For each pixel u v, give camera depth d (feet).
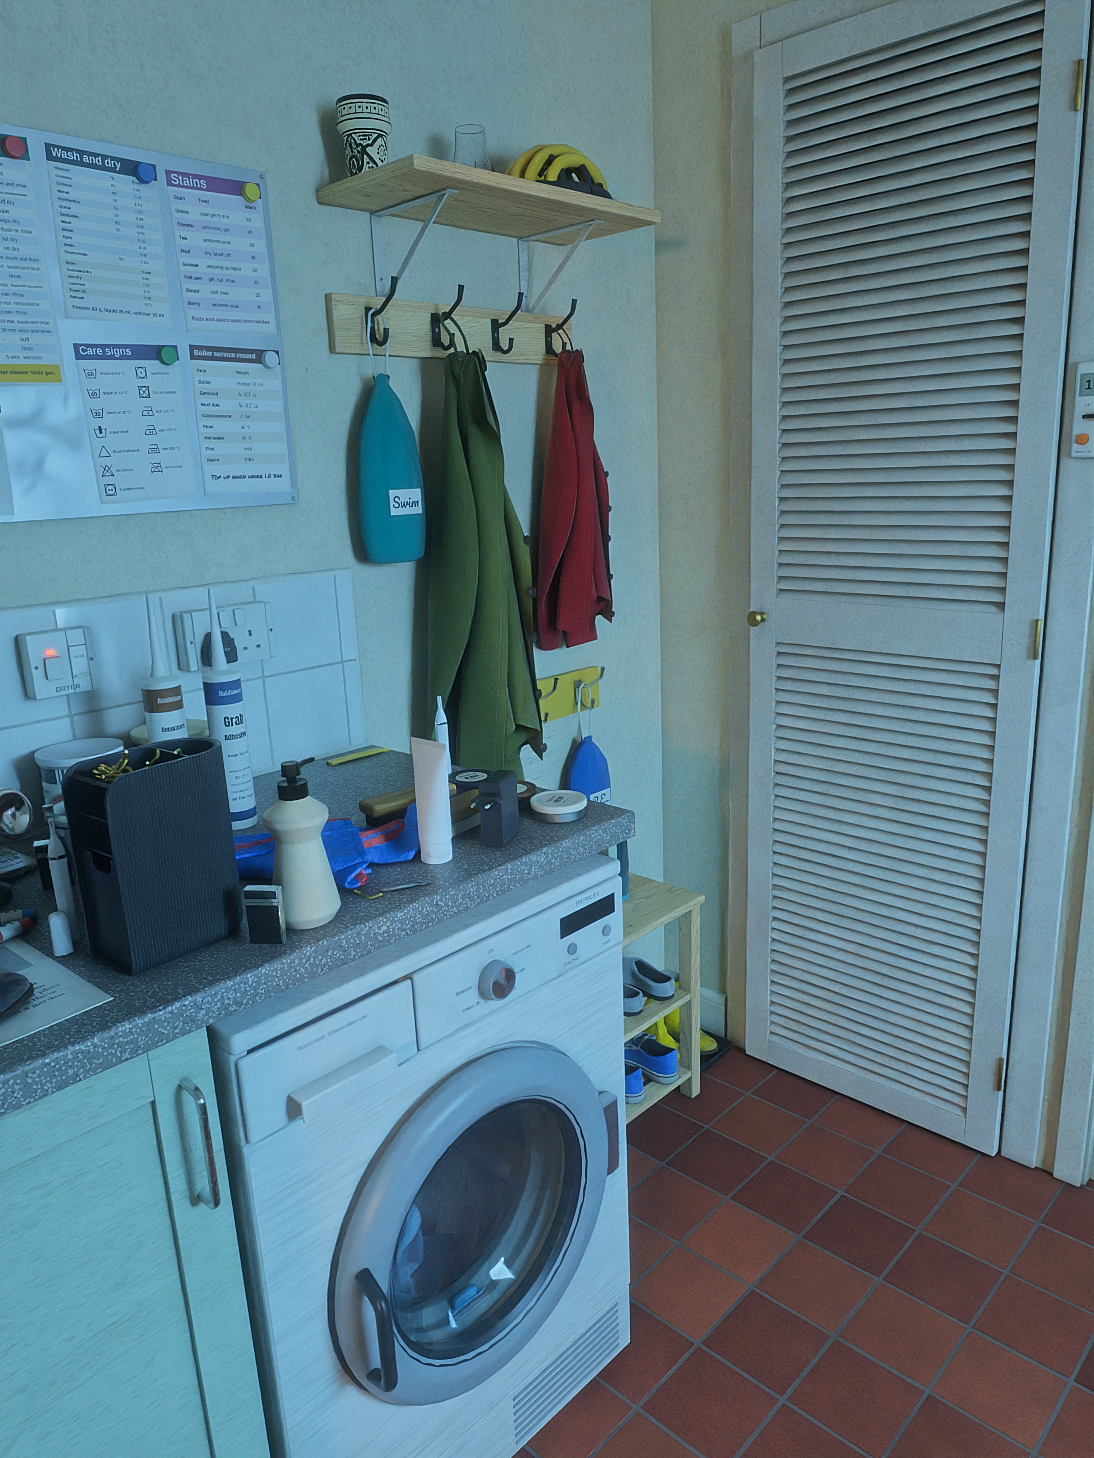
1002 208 5.409
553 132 6.236
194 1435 3.472
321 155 5.138
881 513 6.257
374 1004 3.646
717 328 6.862
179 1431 3.425
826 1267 5.817
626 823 4.541
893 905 6.734
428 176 4.766
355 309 5.344
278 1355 3.589
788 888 7.335
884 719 6.525
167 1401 3.373
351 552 5.631
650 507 7.452
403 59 5.397
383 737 5.985
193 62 4.607
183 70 4.581
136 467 4.676
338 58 5.124
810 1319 5.468
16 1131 2.850
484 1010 4.079
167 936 3.282
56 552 4.503
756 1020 7.740
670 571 7.568
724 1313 5.537
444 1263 4.883
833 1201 6.339
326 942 3.436
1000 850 6.141
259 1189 3.423
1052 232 5.241
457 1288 4.526
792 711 6.953
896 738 6.474
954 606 6.043
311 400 5.309
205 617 4.920
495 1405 4.557
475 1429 4.470
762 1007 7.673
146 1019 2.997
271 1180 3.454
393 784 5.114
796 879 7.271
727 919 7.902
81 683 4.537
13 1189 2.893
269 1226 3.477
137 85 4.448
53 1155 2.965
